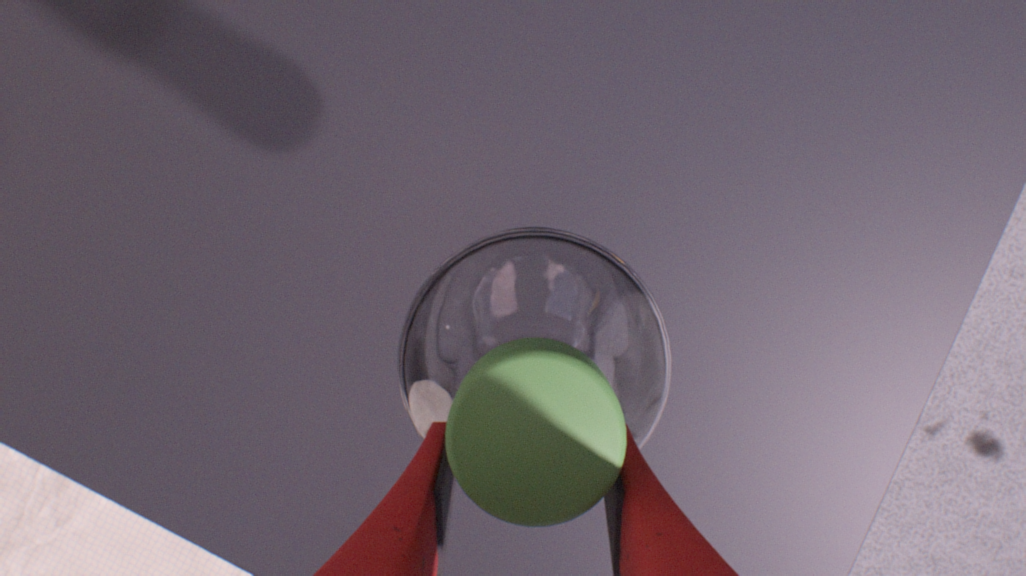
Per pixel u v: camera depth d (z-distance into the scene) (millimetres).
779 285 581
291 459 588
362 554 110
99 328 575
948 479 1430
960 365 1409
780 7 561
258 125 562
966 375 1411
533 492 125
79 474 586
